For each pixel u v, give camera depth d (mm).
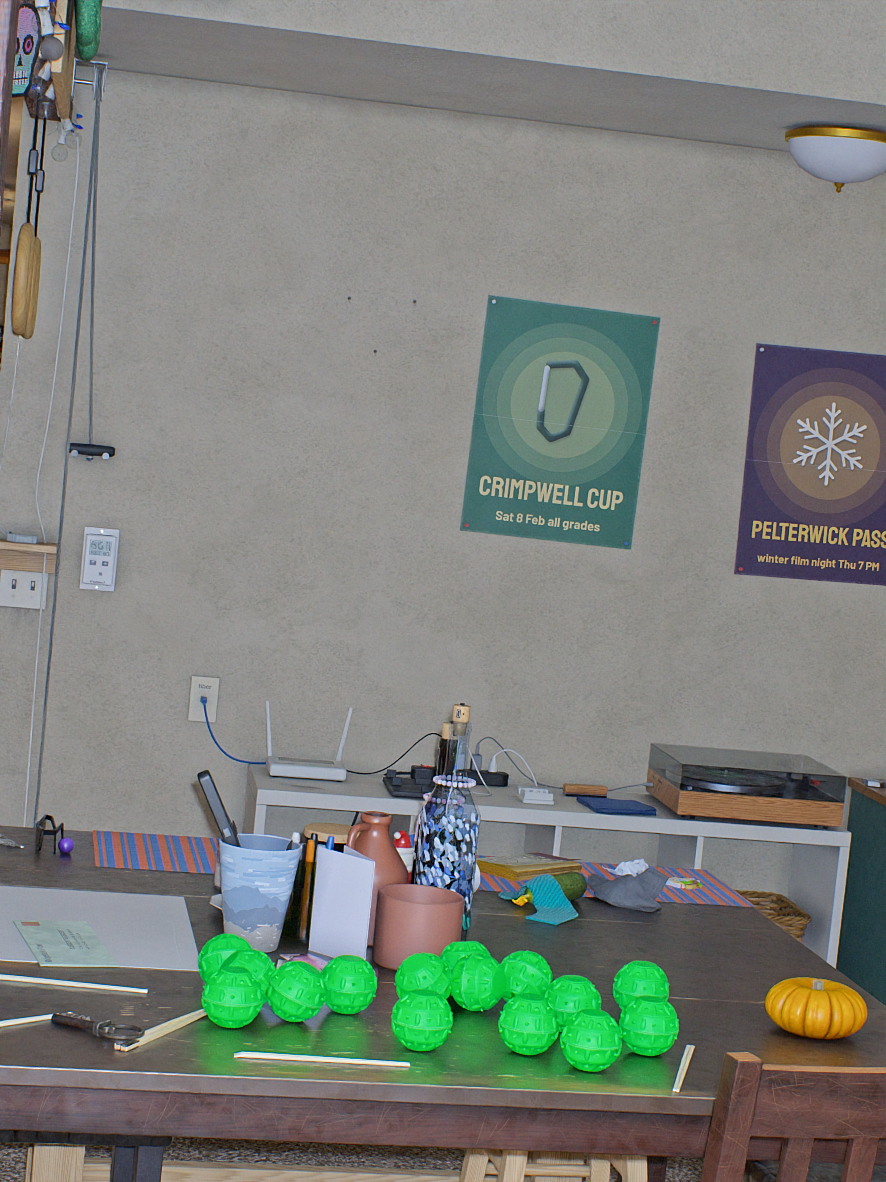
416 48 4687
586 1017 2709
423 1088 2597
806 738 5869
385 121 5561
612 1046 2700
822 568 5830
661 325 5710
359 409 5618
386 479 5644
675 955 3379
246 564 5612
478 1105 2610
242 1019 2734
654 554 5763
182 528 5581
